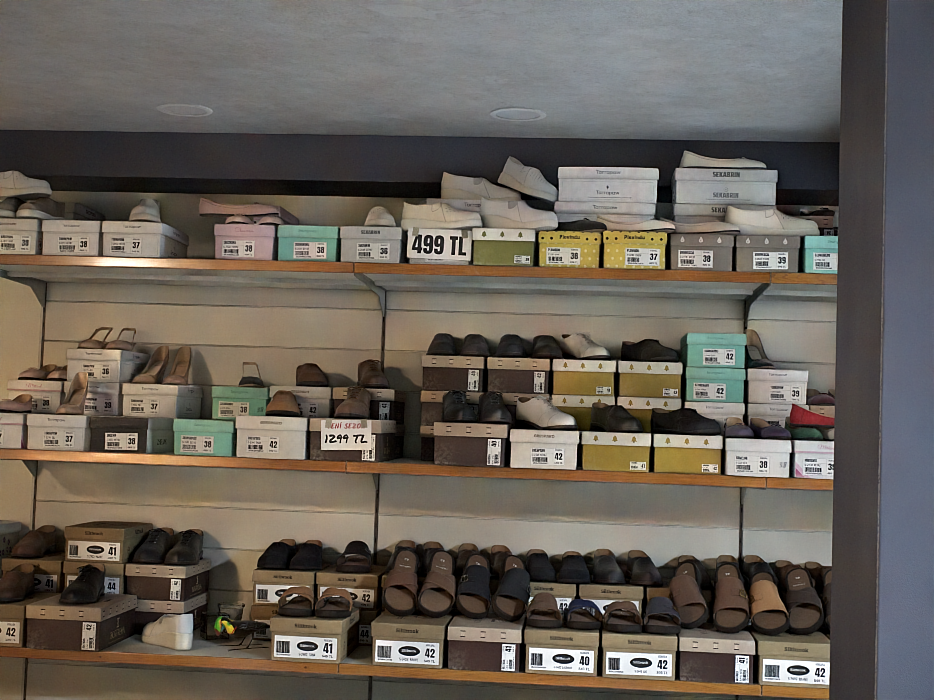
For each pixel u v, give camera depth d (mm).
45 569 4546
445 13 3153
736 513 4660
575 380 4430
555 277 4119
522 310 4764
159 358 4811
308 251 4202
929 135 1513
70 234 4266
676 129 4286
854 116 1696
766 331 4685
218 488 4824
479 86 3825
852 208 1692
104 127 4552
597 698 4666
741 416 4372
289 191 4780
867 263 1589
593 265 4120
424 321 4793
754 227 4123
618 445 4070
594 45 3375
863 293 1607
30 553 4581
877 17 1572
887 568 1491
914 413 1498
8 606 4200
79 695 4827
